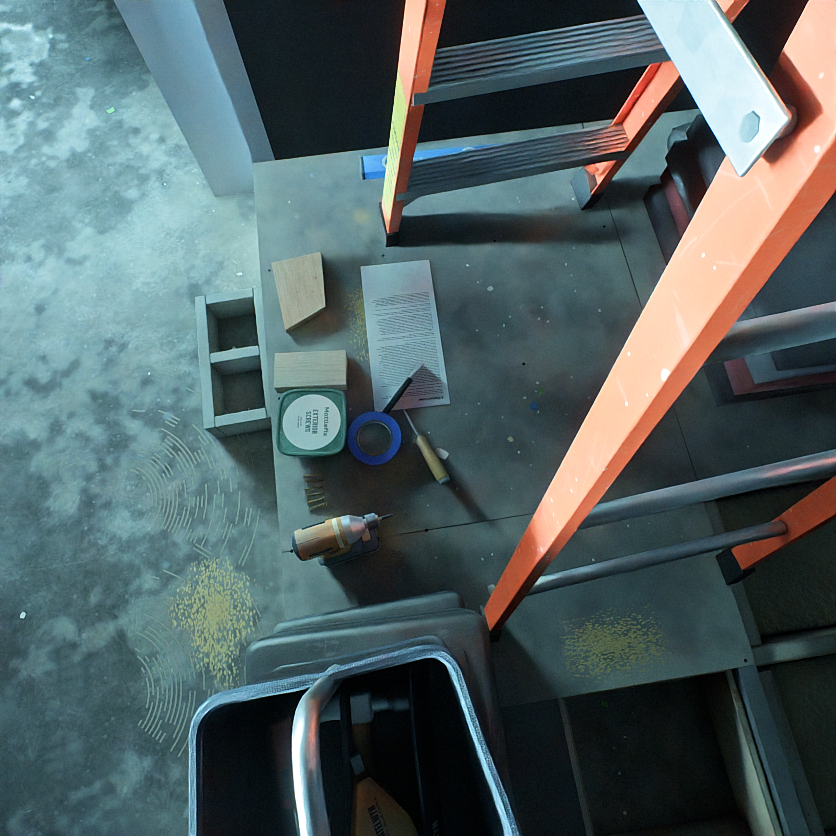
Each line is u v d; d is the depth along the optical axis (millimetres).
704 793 1149
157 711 1201
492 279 1316
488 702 633
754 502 1199
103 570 1296
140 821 1136
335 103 1297
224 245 1584
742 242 236
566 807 973
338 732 618
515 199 1391
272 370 1243
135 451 1389
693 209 1163
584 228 1362
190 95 1307
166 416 1418
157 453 1387
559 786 983
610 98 1408
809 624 1119
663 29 236
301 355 1213
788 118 186
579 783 1001
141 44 1174
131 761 1171
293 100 1271
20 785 1157
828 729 1059
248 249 1580
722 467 1168
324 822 315
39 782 1159
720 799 1146
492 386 1228
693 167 1165
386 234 1274
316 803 316
